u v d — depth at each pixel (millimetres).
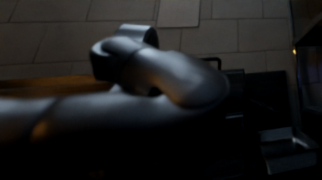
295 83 967
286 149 607
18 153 122
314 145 527
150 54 221
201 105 179
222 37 979
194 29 965
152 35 282
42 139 127
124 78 207
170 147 166
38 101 147
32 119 133
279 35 1047
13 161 120
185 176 391
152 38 280
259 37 1019
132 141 149
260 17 1064
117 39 232
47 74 777
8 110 134
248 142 742
